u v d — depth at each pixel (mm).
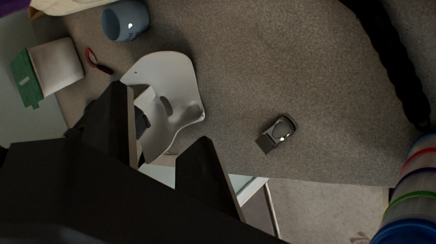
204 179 137
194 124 584
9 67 817
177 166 156
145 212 71
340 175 438
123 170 74
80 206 59
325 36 375
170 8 509
